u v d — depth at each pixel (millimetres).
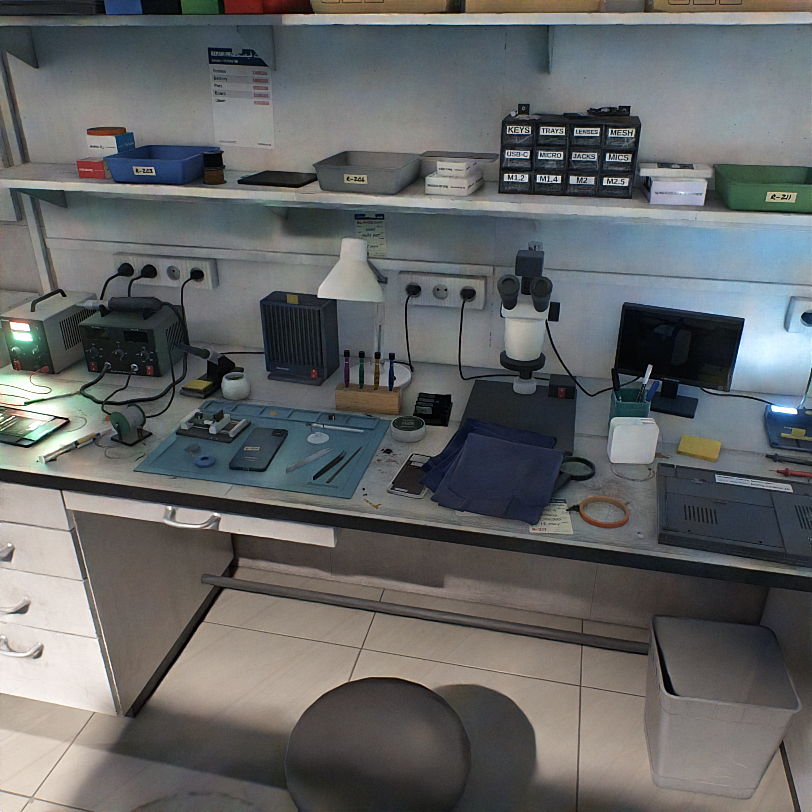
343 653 2070
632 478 1425
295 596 2085
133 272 1943
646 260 1679
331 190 1564
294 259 1852
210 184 1638
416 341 1894
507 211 1495
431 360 1908
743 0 1253
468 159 1519
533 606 2211
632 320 1641
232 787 1707
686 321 1593
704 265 1656
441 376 1840
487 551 2159
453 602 2252
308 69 1659
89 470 1453
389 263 1801
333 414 1631
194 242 1910
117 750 1792
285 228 1838
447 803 1141
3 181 1703
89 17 1495
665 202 1447
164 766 1756
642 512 1326
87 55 1756
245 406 1690
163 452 1508
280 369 1822
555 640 2113
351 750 1215
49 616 1673
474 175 1549
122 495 1420
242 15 1428
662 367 1657
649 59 1504
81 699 1784
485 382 1771
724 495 1331
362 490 1389
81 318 1904
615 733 1835
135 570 1793
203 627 2160
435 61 1594
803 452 1511
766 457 1482
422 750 1215
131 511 1473
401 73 1620
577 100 1566
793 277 1626
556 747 1801
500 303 1800
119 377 1837
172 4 1379
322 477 1424
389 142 1690
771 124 1506
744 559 1209
